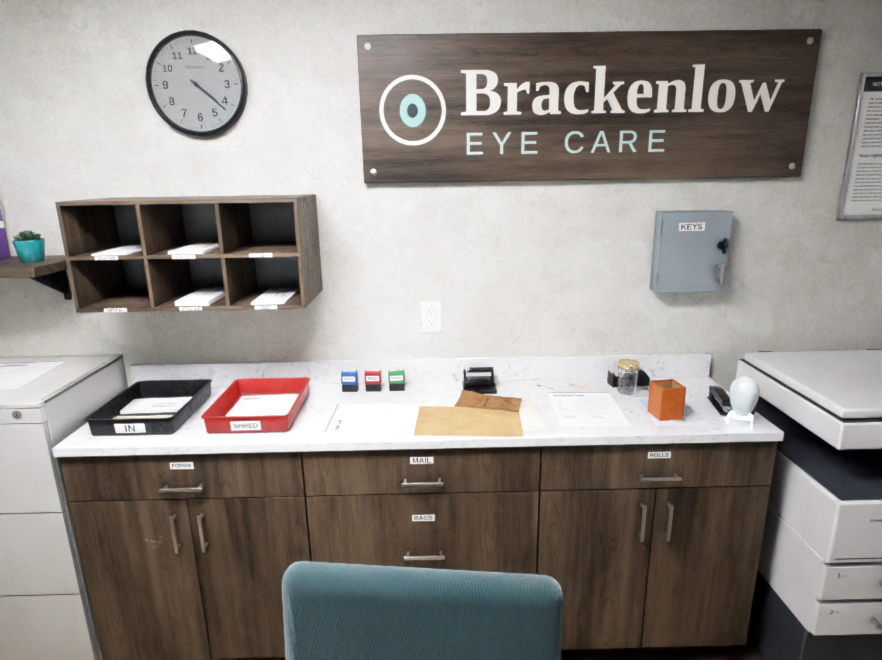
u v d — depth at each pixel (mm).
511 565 1837
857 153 1971
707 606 1894
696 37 1842
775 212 2028
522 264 2062
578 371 2153
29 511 1765
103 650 1898
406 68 1851
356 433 1741
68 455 1684
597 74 1865
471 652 866
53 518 1773
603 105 1892
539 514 1793
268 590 1846
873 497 1606
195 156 1942
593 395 2001
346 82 1888
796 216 2033
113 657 1906
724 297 2108
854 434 1579
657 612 1897
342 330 2116
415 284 2074
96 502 1749
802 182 2002
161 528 1778
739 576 1864
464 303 2097
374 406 1936
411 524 1790
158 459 1714
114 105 1894
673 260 1990
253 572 1827
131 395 1982
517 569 1842
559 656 867
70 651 1909
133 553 1800
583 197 2002
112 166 1946
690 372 2162
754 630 2031
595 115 1900
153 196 1975
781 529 1859
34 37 1836
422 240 2032
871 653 1771
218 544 1797
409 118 1891
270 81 1883
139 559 1806
